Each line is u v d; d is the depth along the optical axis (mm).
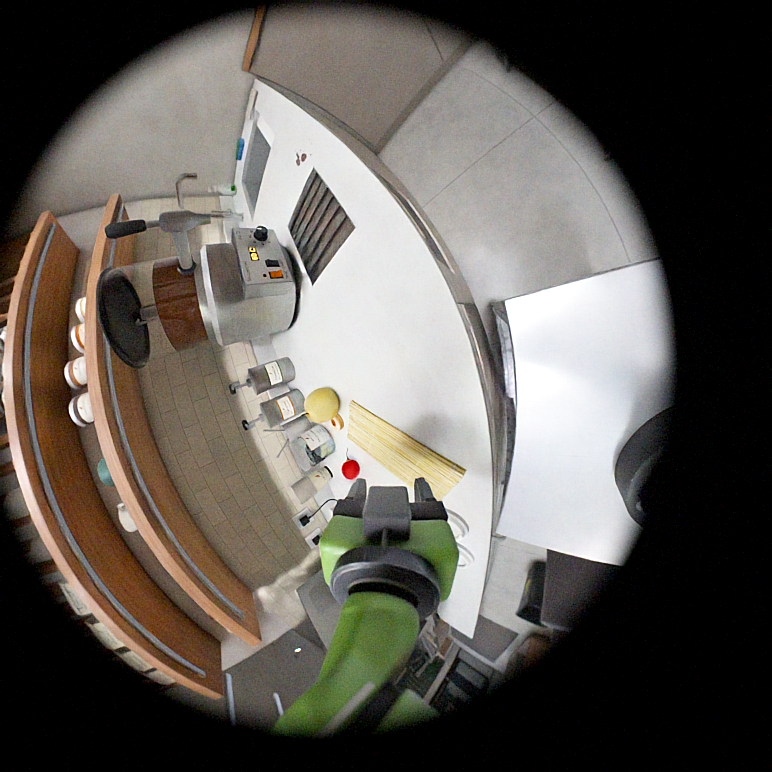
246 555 410
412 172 606
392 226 162
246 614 234
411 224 144
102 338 224
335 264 262
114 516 216
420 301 172
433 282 152
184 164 390
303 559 508
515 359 154
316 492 521
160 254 463
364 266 218
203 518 385
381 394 269
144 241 419
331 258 264
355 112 399
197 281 236
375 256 198
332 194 207
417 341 192
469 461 161
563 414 102
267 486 539
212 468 456
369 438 318
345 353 315
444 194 551
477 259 577
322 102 334
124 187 288
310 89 265
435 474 201
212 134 331
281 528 513
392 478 301
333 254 258
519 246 394
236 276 270
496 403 379
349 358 310
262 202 408
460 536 162
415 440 227
